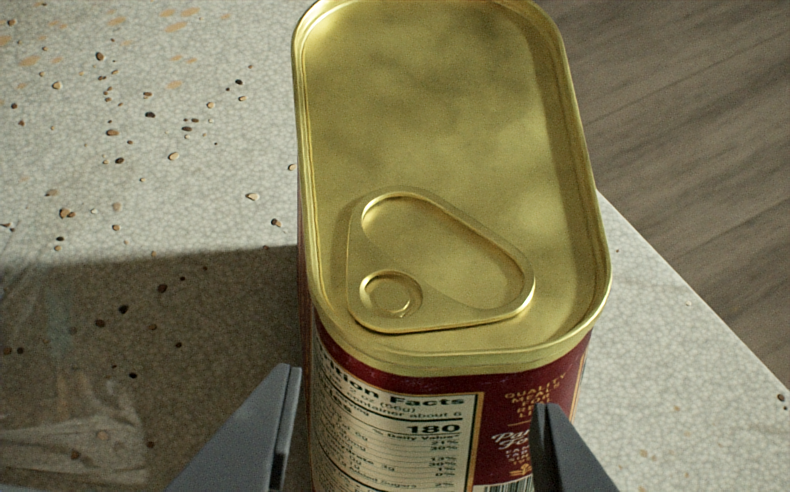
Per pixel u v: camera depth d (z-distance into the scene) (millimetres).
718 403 426
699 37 1864
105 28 500
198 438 413
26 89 484
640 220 1693
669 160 1746
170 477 406
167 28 501
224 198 461
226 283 443
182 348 429
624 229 460
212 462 247
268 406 270
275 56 496
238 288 442
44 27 500
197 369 426
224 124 478
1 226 452
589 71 1822
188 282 443
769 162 1751
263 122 479
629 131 1769
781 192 1726
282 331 434
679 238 1681
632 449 416
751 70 1835
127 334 431
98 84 486
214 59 494
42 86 485
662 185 1724
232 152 472
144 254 448
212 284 443
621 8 1887
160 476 406
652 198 1712
